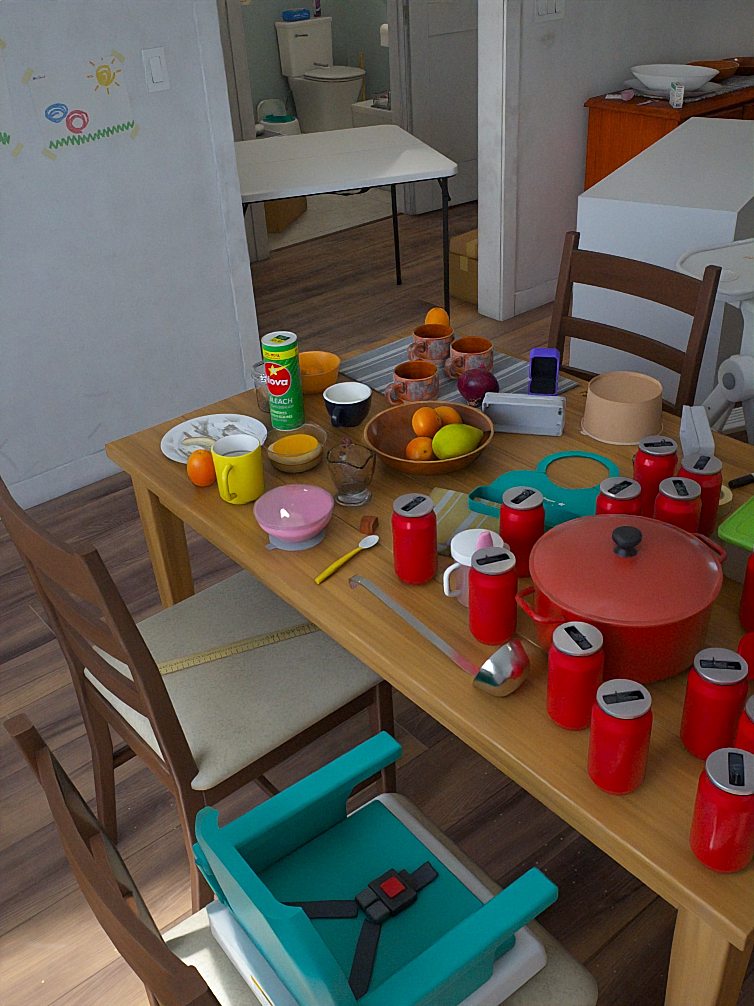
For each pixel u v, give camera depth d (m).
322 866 1.290
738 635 1.345
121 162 2.928
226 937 1.233
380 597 1.397
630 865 1.163
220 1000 1.236
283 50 7.299
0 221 2.771
